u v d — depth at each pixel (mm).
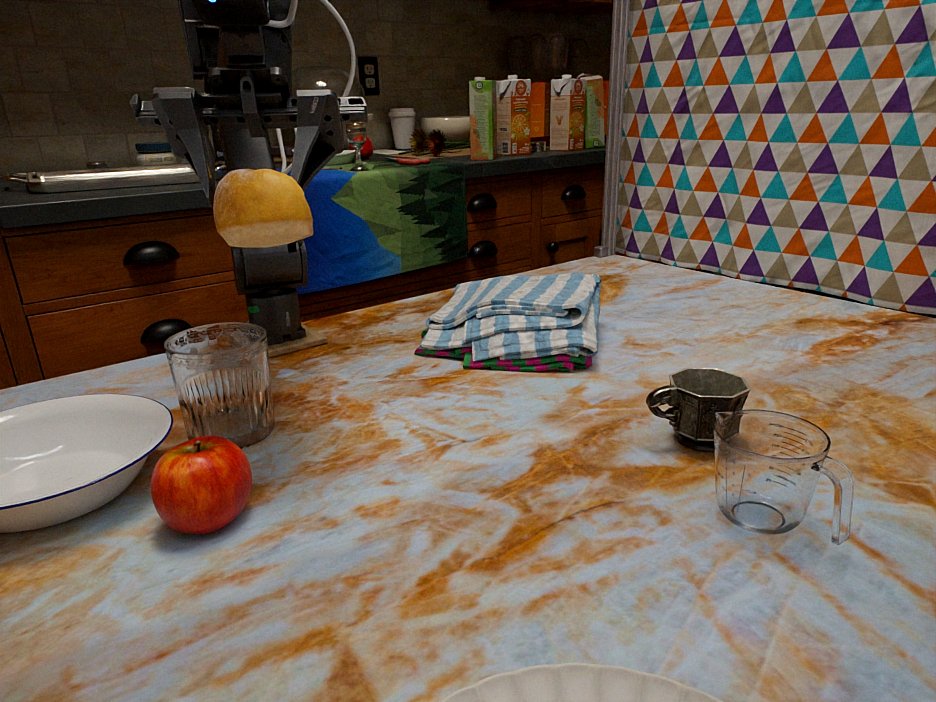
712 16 1013
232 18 484
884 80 871
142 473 555
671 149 1129
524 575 426
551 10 2452
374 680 353
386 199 1608
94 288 1305
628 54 1156
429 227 1705
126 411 587
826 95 921
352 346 827
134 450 570
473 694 310
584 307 740
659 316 909
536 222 1971
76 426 589
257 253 755
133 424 581
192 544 464
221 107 530
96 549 462
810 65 925
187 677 358
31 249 1226
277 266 766
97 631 391
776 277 1040
